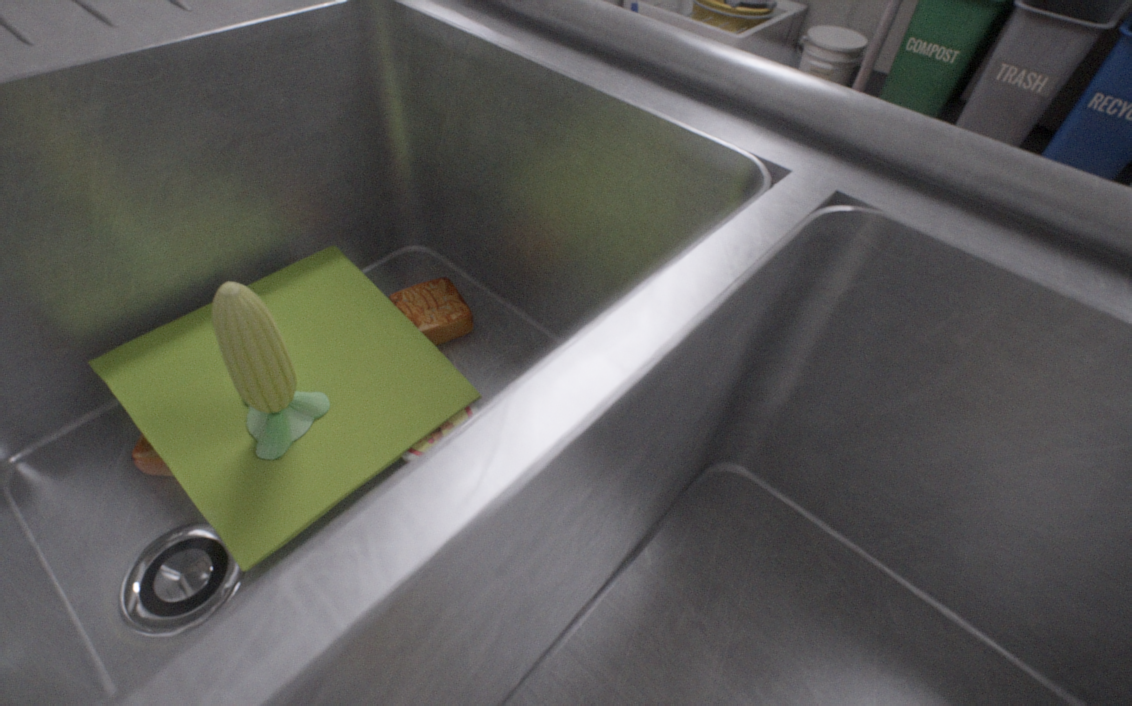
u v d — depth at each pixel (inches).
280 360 17.57
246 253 23.92
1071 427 13.66
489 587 9.98
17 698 12.31
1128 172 84.51
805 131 16.52
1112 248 12.95
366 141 25.38
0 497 19.99
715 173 16.50
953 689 17.84
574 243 22.38
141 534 19.59
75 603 18.03
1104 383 12.70
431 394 23.00
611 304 22.84
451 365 23.93
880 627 18.95
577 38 19.81
